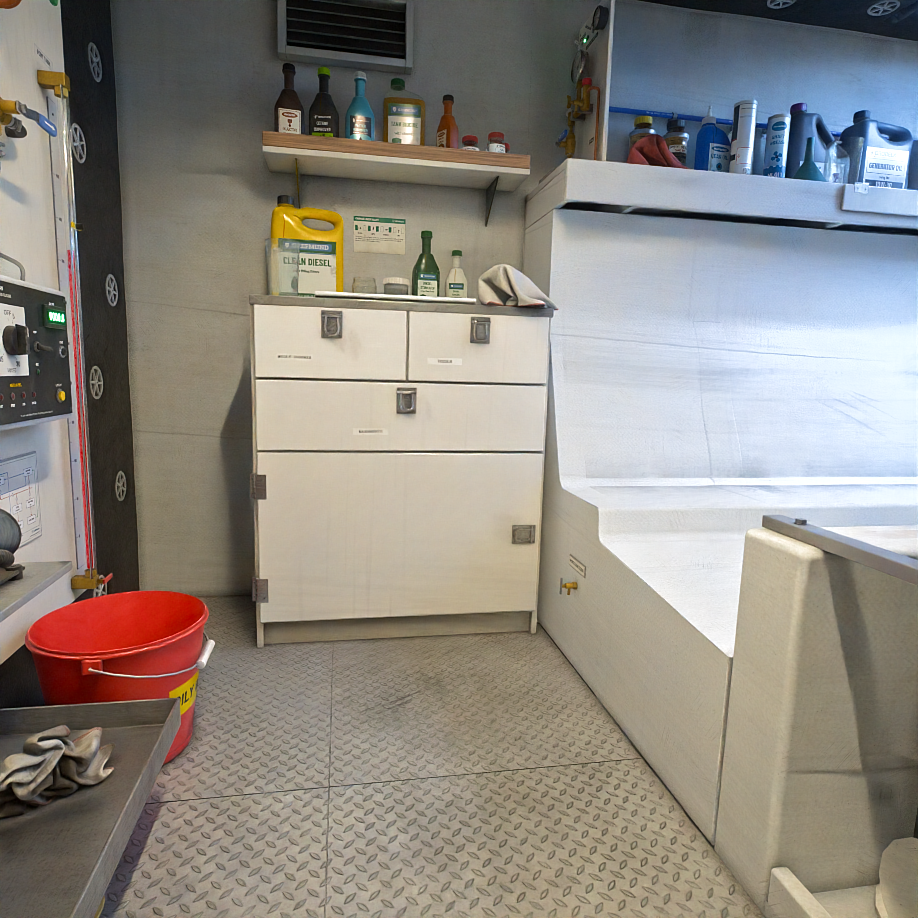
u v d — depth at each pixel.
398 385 1.494
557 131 1.861
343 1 1.694
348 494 1.512
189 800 0.999
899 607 0.781
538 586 1.751
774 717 0.797
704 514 1.385
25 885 0.656
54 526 1.201
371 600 1.562
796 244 1.763
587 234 1.652
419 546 1.563
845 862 0.828
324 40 1.707
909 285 1.846
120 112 1.653
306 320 1.434
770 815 0.805
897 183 1.908
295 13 1.684
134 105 1.656
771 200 1.633
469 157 1.662
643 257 1.689
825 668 0.775
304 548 1.512
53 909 0.629
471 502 1.570
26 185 1.094
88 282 1.469
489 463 1.564
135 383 1.758
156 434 1.788
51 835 0.726
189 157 1.697
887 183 1.901
